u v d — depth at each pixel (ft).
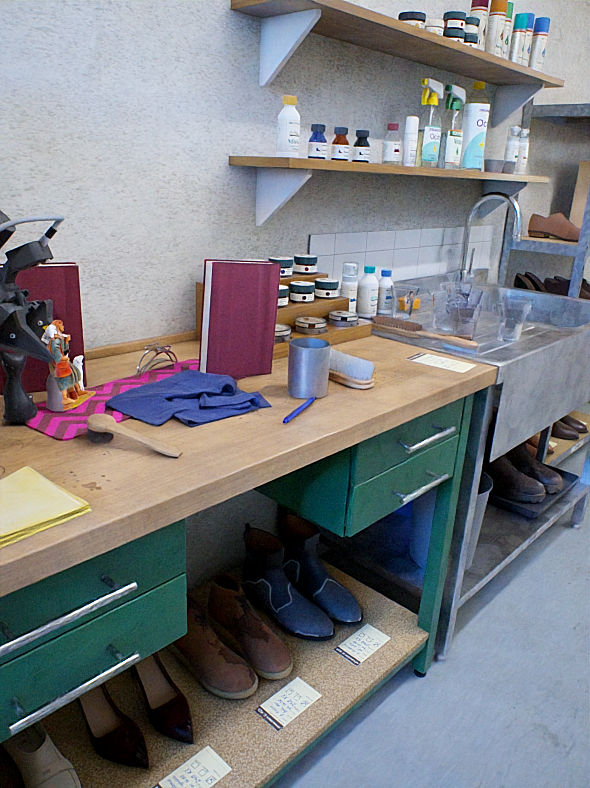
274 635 4.893
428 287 7.179
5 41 3.386
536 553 7.377
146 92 4.071
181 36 4.141
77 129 3.809
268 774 3.934
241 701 4.474
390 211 6.347
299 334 4.701
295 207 5.350
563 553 7.401
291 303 4.944
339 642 5.090
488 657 5.721
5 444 2.922
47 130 3.681
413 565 5.932
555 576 6.957
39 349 2.720
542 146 8.443
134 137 4.097
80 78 3.737
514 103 7.076
